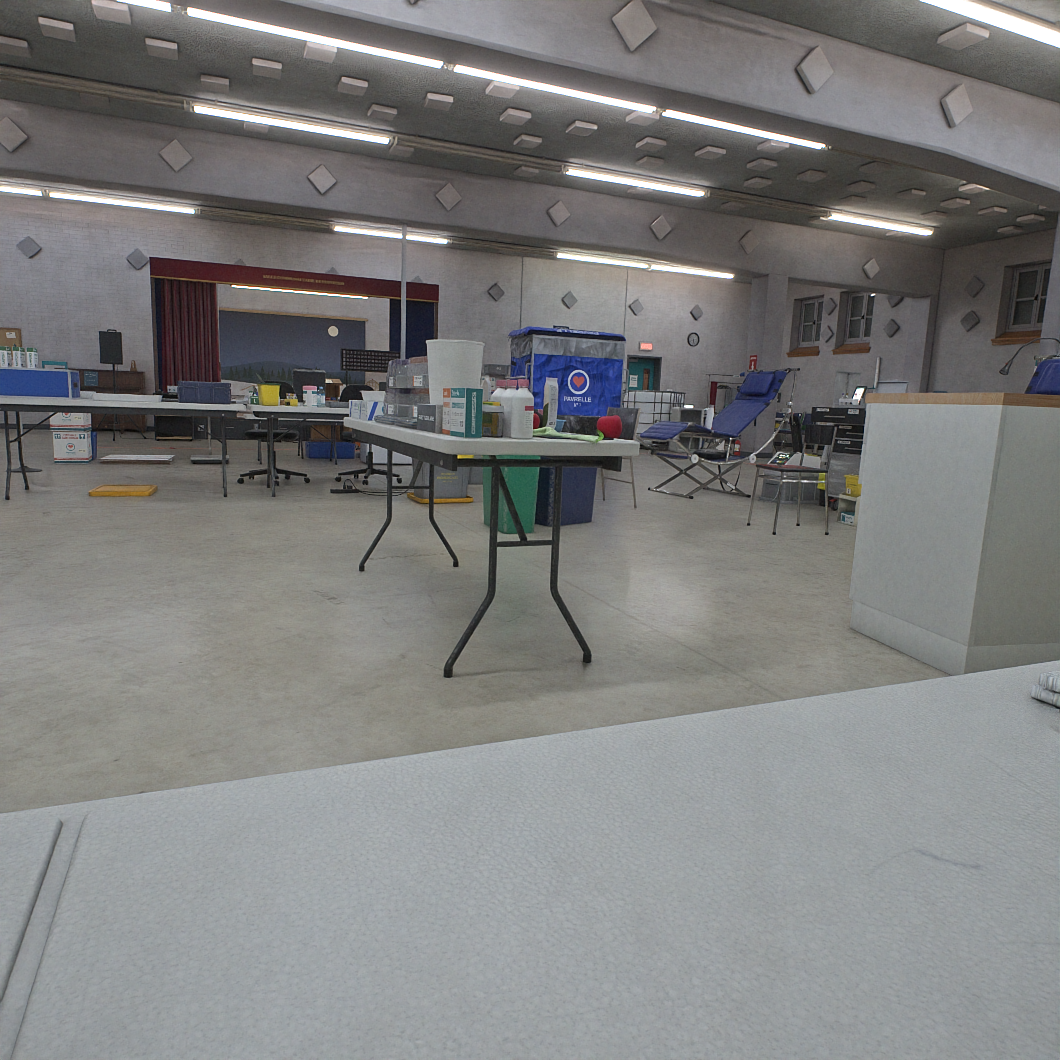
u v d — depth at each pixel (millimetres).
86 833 169
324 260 15632
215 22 6836
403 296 11217
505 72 5989
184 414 5808
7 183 12603
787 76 6562
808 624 3035
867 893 159
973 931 148
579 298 17933
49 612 2801
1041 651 2501
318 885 154
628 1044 119
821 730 240
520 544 2320
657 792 197
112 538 4219
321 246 15563
